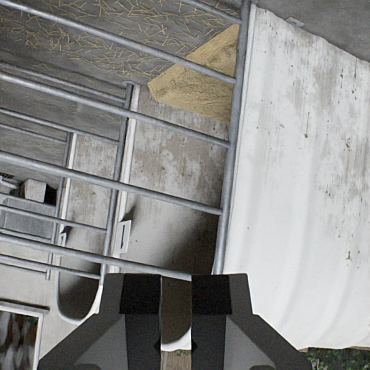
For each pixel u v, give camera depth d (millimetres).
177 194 3422
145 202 3325
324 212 2480
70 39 2940
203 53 2807
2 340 10845
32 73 3142
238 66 2250
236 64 2259
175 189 3421
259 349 125
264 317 2408
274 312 2414
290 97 2424
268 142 2357
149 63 3101
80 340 126
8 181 7121
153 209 3342
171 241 3363
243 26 2279
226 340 138
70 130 3215
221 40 2653
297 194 2414
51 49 3092
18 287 7045
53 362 119
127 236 3077
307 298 2470
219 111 3425
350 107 2593
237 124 2213
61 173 1889
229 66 2762
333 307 2542
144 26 2695
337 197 2524
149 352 140
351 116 2593
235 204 2260
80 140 4521
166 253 3333
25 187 6826
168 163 3426
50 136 4814
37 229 6719
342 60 2586
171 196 2064
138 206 3304
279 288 2387
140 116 2036
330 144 2520
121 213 3247
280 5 2322
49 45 3044
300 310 2475
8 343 10894
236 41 2572
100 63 3193
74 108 4016
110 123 4230
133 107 3379
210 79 3005
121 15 2620
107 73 3320
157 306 138
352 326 2673
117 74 3314
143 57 3037
